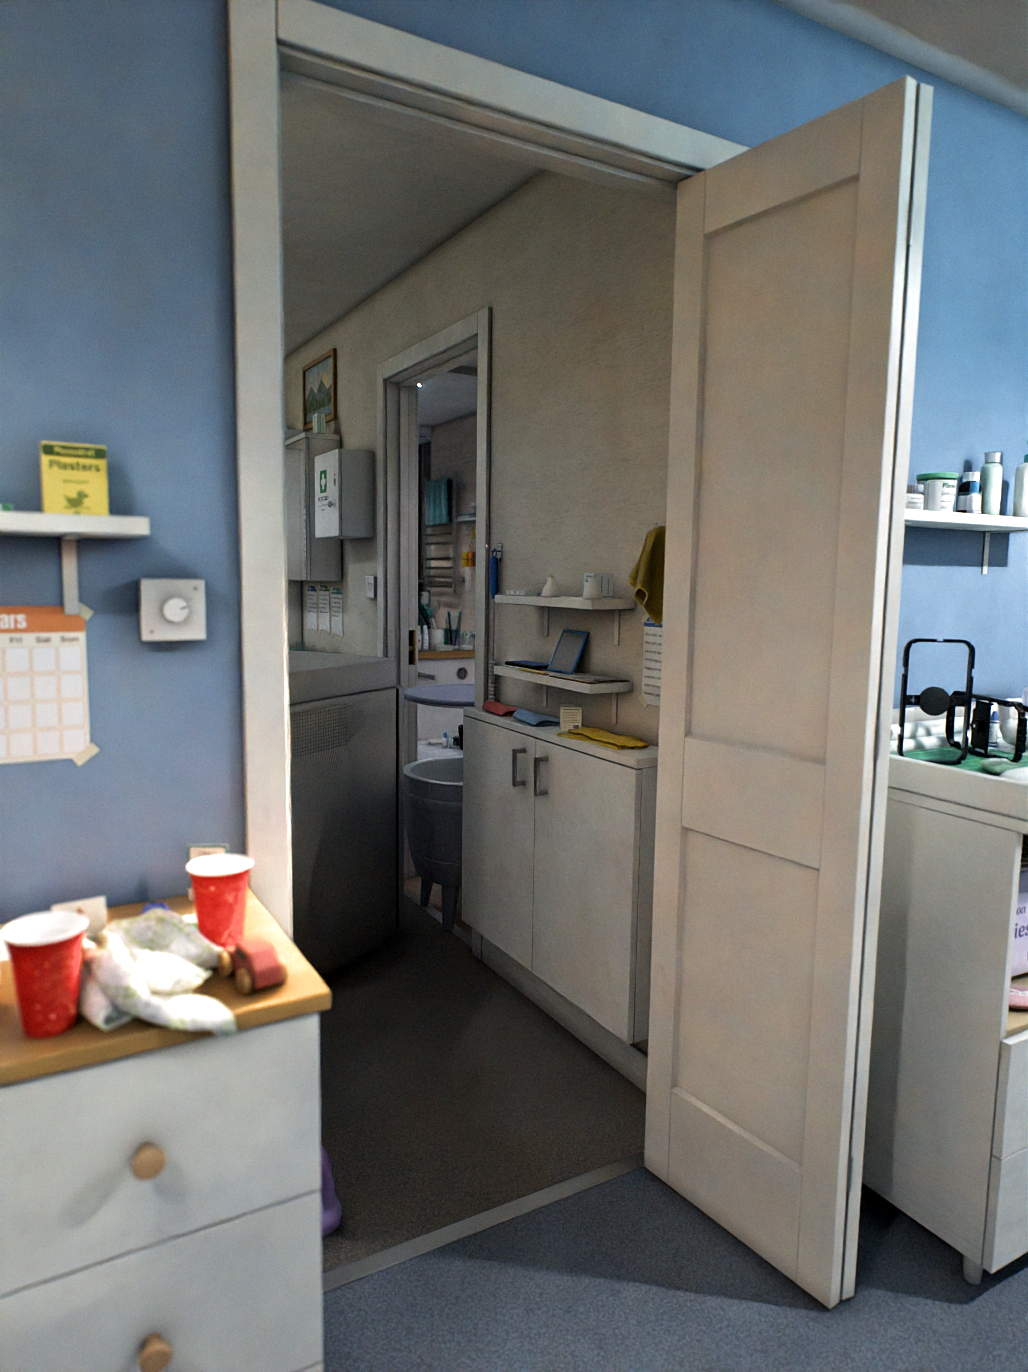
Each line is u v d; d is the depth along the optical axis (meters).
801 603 1.512
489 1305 1.544
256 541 1.312
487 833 2.571
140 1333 0.960
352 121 2.161
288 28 1.256
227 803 1.349
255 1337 1.027
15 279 1.142
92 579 1.224
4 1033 0.917
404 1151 1.953
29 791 1.215
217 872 1.155
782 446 1.525
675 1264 1.642
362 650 3.790
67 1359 0.926
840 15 1.729
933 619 2.129
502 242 2.617
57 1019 0.911
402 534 3.508
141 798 1.287
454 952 2.984
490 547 2.767
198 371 1.262
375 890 2.917
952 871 1.566
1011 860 1.472
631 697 2.180
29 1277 0.898
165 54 1.198
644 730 2.142
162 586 1.242
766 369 1.542
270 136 1.260
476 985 2.747
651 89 1.580
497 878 2.531
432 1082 2.219
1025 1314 1.541
